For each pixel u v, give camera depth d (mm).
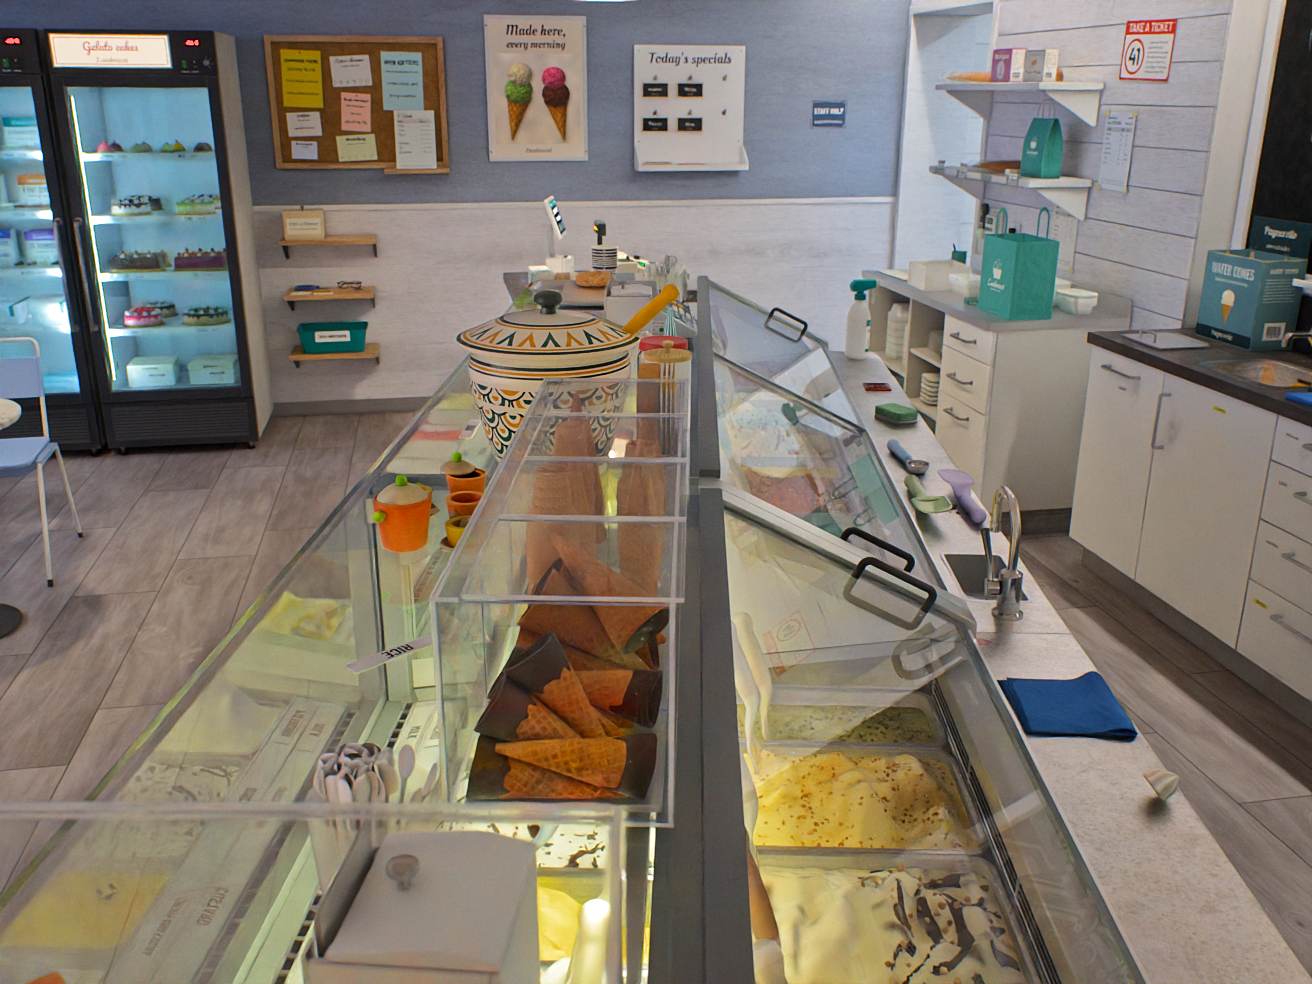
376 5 6081
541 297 1746
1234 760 3252
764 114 6614
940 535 2287
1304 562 3306
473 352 1696
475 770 941
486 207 6489
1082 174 4954
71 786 3120
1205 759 3257
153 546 4758
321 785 849
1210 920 1227
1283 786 3131
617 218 6645
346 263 6457
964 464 4896
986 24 6678
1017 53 4982
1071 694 1671
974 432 4787
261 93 6115
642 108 6469
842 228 6900
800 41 6523
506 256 6601
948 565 2139
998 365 4627
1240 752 3292
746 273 6882
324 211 6351
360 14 6081
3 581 4417
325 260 6432
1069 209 4922
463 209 6478
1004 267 4608
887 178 6859
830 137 6723
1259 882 2751
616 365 1734
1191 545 3801
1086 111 4800
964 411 4867
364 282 6507
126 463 5813
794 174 6753
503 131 6384
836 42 6560
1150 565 4029
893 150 6813
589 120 6454
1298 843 2894
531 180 6500
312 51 6084
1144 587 4072
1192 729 3409
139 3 5885
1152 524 4004
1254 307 3924
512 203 6507
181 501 5278
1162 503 3942
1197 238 4258
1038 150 4915
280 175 6259
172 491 5410
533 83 6333
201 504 5241
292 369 6587
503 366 1692
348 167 6289
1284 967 1162
